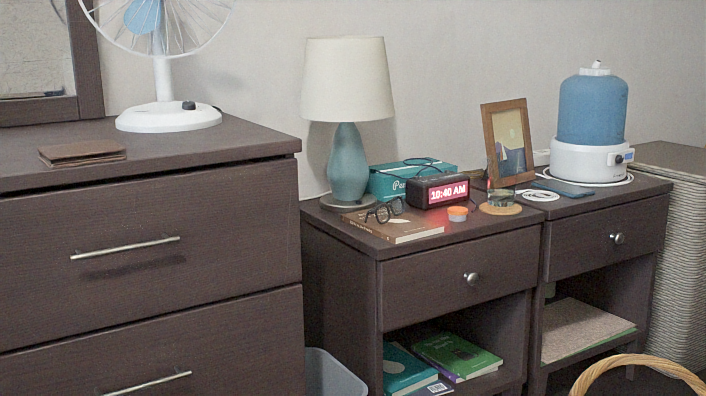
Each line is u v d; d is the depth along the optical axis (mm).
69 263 1028
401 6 1790
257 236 1181
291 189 1195
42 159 1034
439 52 1886
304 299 1690
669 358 1964
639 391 1911
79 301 1048
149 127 1254
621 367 2036
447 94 1933
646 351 2028
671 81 2436
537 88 2107
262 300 1215
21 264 993
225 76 1587
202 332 1168
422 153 1934
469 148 2019
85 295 1051
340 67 1466
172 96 1360
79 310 1052
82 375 1077
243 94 1620
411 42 1831
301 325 1270
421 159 1824
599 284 2034
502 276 1546
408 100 1868
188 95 1553
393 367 1680
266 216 1181
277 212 1191
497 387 1651
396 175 1656
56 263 1018
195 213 1113
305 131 1727
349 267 1469
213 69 1569
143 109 1298
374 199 1625
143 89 1498
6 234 974
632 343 1928
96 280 1055
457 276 1474
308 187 1768
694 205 1813
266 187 1169
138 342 1112
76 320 1053
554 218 1591
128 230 1063
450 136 1972
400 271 1389
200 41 1539
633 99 2351
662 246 1839
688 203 1826
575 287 2116
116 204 1044
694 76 2498
